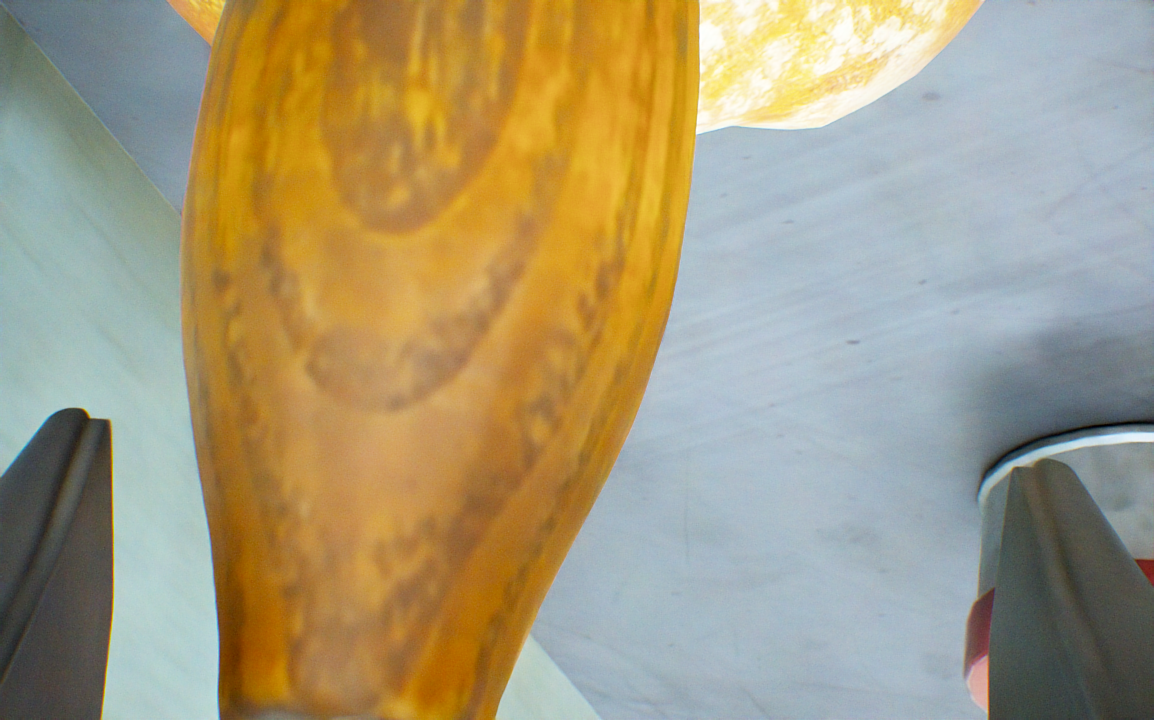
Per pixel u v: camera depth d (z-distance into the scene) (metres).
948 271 0.429
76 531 0.138
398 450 0.135
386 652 0.133
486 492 0.136
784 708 0.615
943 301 0.438
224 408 0.139
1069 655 0.132
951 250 0.424
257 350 0.137
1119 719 0.126
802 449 0.493
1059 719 0.133
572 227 0.139
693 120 0.150
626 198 0.142
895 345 0.454
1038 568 0.139
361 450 0.135
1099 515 0.142
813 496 0.511
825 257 0.430
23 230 0.546
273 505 0.136
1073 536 0.140
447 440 0.135
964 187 0.406
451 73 0.139
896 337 0.451
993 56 0.375
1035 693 0.139
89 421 0.146
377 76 0.139
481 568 0.136
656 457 0.503
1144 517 0.462
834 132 0.397
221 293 0.140
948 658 0.576
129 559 0.584
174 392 0.606
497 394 0.136
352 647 0.133
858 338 0.453
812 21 0.271
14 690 0.126
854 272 0.433
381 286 0.136
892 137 0.396
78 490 0.139
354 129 0.138
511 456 0.137
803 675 0.595
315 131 0.139
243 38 0.145
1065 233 0.415
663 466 0.506
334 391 0.135
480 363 0.136
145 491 0.592
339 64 0.140
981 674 0.480
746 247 0.430
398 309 0.136
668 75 0.146
